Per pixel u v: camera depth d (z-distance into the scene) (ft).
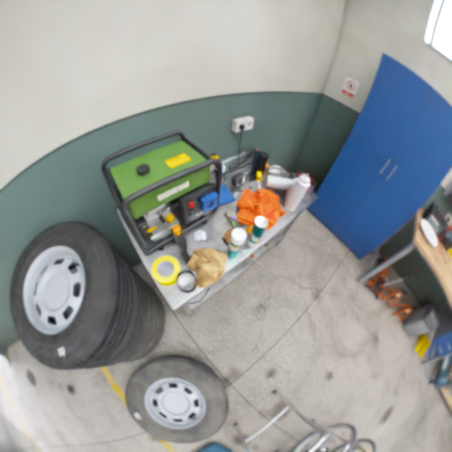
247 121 3.778
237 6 1.576
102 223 3.266
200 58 2.193
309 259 5.714
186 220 2.836
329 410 2.786
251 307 4.704
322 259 5.744
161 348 3.846
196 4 1.323
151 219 2.788
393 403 2.114
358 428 1.956
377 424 1.712
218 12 1.587
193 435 2.091
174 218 2.842
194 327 4.270
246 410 3.020
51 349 1.220
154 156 2.484
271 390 3.363
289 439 2.317
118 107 2.042
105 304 1.735
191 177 2.370
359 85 3.773
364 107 3.316
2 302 1.844
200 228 3.187
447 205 2.802
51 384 2.257
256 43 2.419
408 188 3.297
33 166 1.602
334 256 5.845
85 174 2.373
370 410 2.344
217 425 2.317
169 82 2.246
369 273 4.753
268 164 4.319
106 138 2.250
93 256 2.043
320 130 5.955
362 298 4.917
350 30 2.508
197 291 2.544
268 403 3.136
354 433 1.300
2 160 1.090
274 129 4.929
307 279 5.287
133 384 2.680
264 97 3.713
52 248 2.084
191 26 1.646
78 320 1.553
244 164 4.397
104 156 2.426
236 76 2.851
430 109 1.674
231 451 2.086
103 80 1.603
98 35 1.037
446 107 1.132
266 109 4.076
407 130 2.622
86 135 1.987
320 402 3.013
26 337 1.149
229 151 4.411
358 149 4.127
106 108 1.929
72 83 1.326
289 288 5.090
